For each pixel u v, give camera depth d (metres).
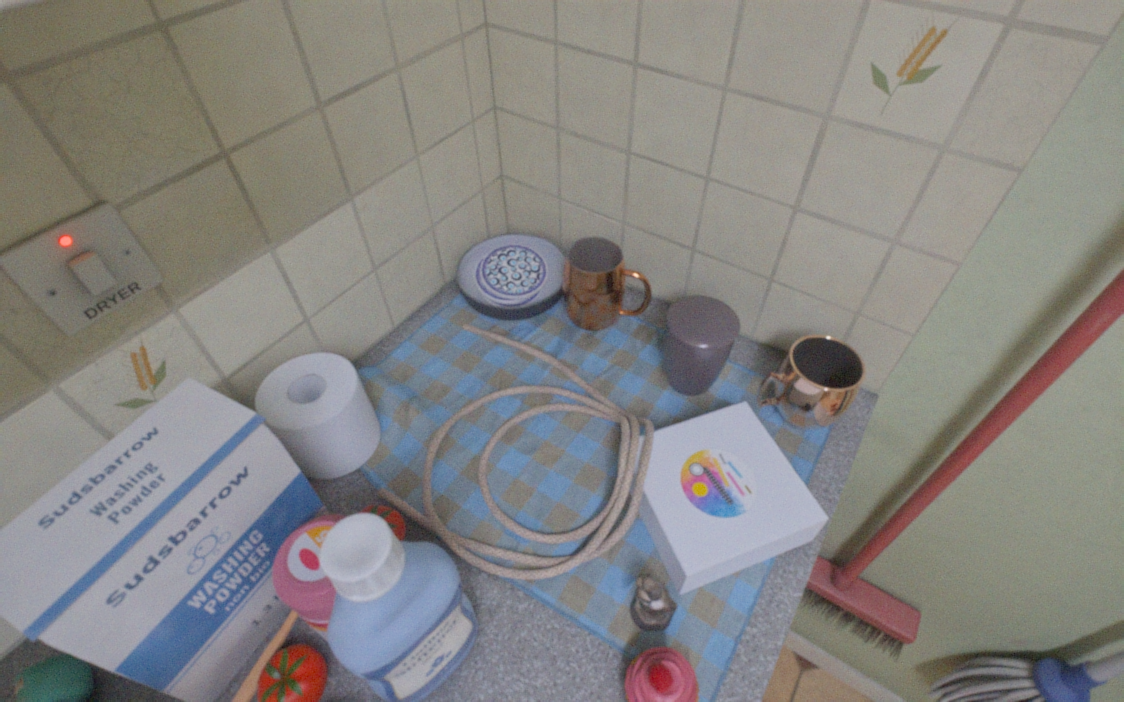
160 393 0.580
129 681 0.543
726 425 0.669
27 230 0.436
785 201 0.669
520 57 0.750
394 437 0.719
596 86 0.713
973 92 0.505
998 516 0.787
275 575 0.475
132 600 0.413
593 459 0.700
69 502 0.418
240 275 0.601
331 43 0.579
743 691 0.539
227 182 0.549
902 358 0.715
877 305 0.688
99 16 0.419
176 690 0.484
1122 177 0.485
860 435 0.725
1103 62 0.448
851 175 0.609
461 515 0.652
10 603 0.371
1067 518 0.728
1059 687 0.845
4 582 0.380
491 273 0.855
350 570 0.358
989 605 0.910
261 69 0.531
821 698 1.316
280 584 0.471
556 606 0.588
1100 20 0.434
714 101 0.641
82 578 0.382
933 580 0.947
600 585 0.602
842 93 0.564
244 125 0.540
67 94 0.422
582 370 0.792
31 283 0.445
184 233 0.535
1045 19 0.450
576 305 0.799
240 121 0.535
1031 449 0.695
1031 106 0.489
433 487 0.675
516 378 0.783
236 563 0.493
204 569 0.464
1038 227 0.543
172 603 0.446
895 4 0.497
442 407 0.749
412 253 0.811
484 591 0.598
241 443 0.452
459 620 0.504
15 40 0.388
